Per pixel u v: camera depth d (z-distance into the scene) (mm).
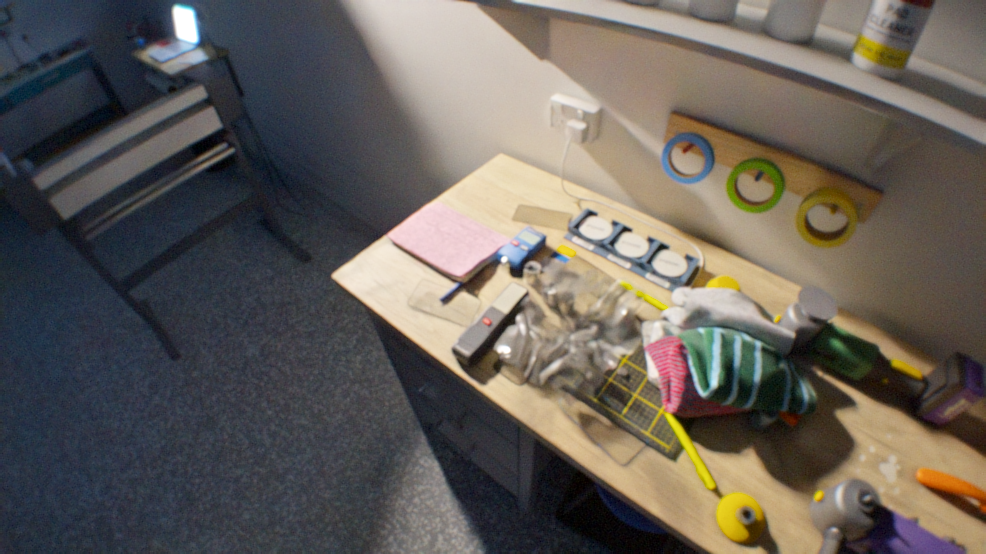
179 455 1557
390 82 1394
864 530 480
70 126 3299
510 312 824
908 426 635
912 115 391
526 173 1165
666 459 649
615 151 1000
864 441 630
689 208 960
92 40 3206
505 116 1160
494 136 1238
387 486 1480
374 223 2223
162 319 2032
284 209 2570
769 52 484
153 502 1425
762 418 646
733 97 744
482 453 1233
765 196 819
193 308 2073
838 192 664
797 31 495
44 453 1533
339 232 2397
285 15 1548
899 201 642
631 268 913
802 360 745
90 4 3043
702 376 658
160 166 3059
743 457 639
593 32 845
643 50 802
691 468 636
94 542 1304
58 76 2705
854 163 663
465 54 1109
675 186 950
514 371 769
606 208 1054
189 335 1959
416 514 1412
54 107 3203
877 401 674
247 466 1532
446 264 930
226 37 2040
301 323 1983
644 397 718
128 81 3638
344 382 1768
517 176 1157
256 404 1709
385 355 1849
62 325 2029
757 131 752
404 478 1498
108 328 2005
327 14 1377
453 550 1331
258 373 1809
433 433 1608
